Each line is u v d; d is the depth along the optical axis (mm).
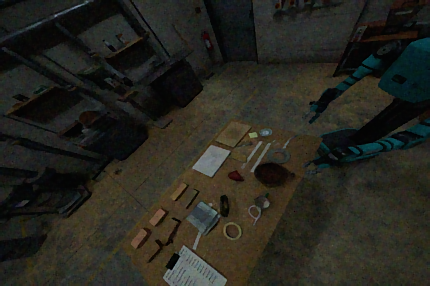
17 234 2347
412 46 627
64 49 1852
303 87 2444
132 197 2120
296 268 1203
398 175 1372
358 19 1925
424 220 1155
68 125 2211
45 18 1572
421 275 1007
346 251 1178
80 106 2220
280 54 2886
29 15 1563
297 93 2402
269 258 1289
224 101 2853
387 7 1752
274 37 2644
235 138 1187
